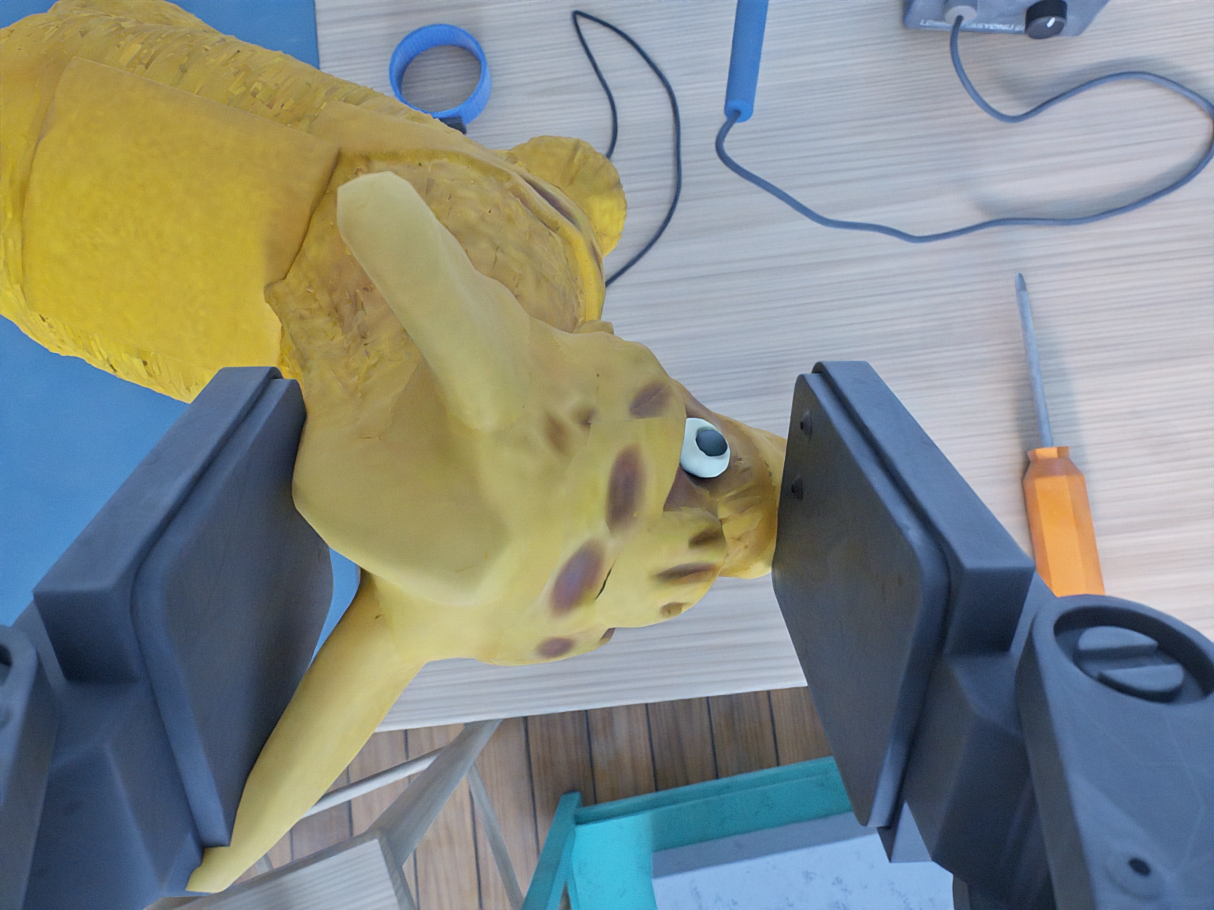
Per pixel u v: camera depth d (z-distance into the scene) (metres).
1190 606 0.494
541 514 0.078
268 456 0.082
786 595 0.100
